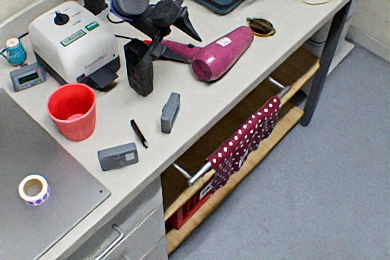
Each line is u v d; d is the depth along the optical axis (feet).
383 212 6.159
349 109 7.308
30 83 3.502
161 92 3.533
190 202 5.798
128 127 3.319
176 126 3.337
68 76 3.260
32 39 3.397
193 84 3.593
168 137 3.275
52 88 3.534
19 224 2.760
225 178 3.803
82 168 3.034
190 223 5.660
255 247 5.829
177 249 5.789
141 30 2.969
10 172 2.992
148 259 4.432
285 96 5.628
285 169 6.575
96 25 3.311
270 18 4.124
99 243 3.281
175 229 5.604
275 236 5.929
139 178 3.061
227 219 6.070
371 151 6.803
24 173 2.992
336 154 6.756
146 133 3.291
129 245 3.791
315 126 7.072
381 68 7.930
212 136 5.225
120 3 2.641
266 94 5.638
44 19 3.370
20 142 3.146
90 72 3.375
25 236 2.712
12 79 3.379
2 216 2.787
